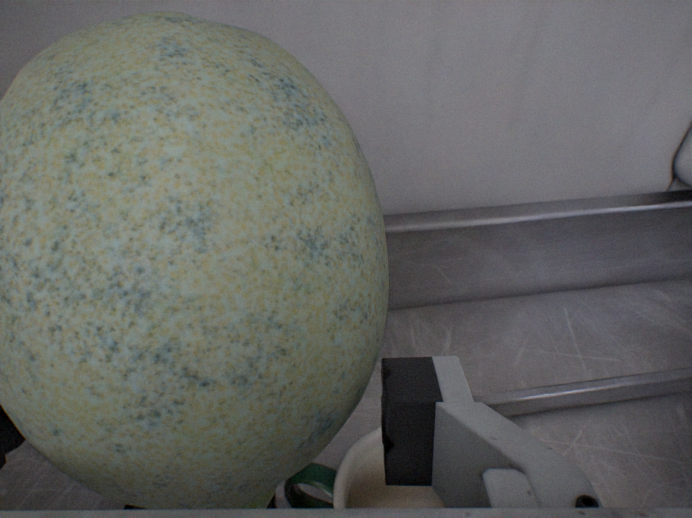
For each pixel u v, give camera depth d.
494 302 0.527
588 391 0.433
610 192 0.493
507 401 0.423
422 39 0.364
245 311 0.075
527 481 0.073
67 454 0.081
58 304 0.073
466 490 0.088
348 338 0.087
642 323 0.515
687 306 0.532
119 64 0.080
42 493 0.386
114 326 0.072
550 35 0.378
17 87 0.085
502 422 0.085
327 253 0.083
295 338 0.079
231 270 0.074
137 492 0.084
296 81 0.092
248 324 0.075
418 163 0.435
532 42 0.379
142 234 0.072
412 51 0.369
